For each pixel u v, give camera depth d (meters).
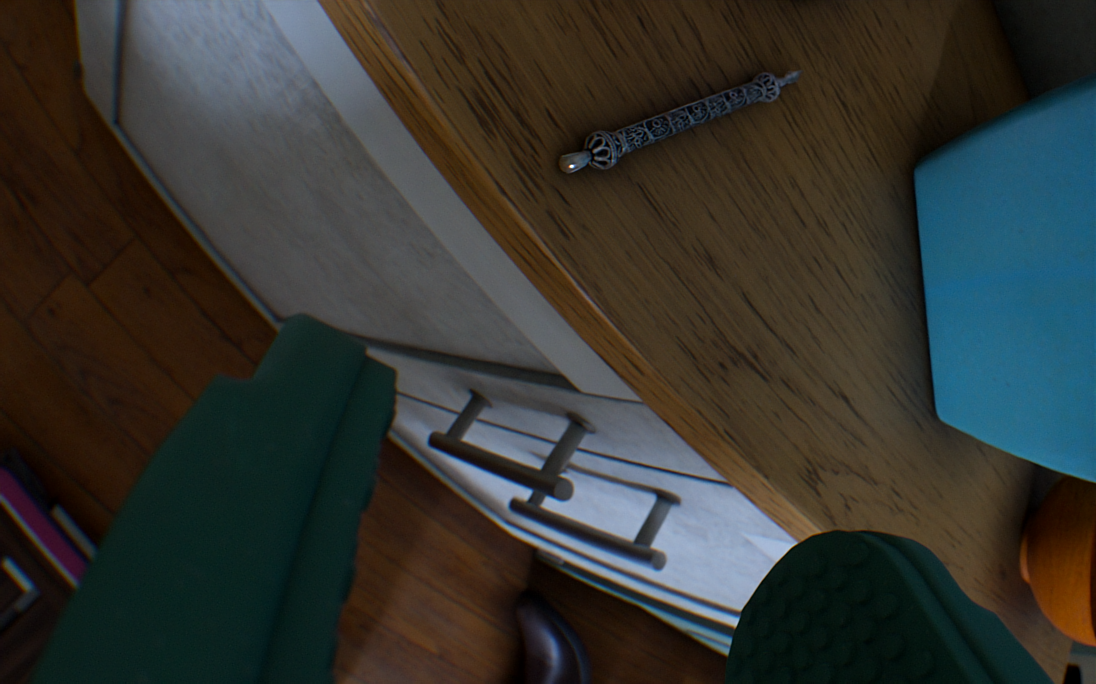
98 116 0.457
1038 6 0.457
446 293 0.256
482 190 0.153
